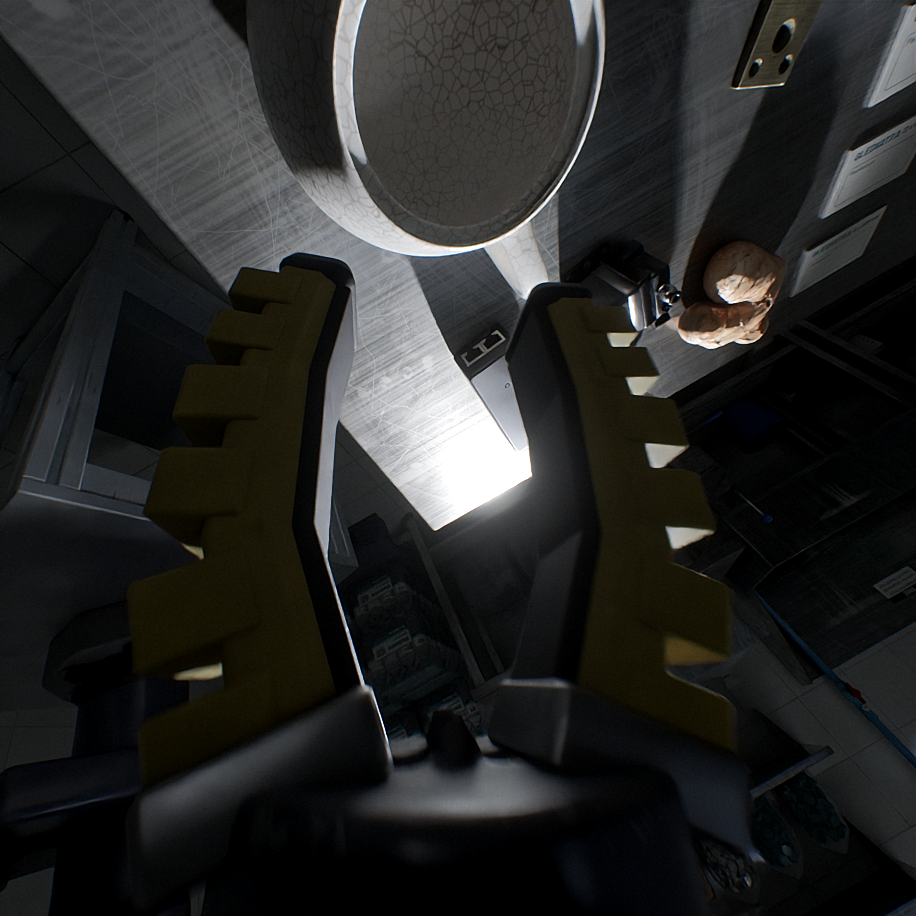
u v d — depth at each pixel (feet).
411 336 0.934
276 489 0.175
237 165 0.609
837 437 6.881
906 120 1.070
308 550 0.169
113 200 2.543
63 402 1.344
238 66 0.541
